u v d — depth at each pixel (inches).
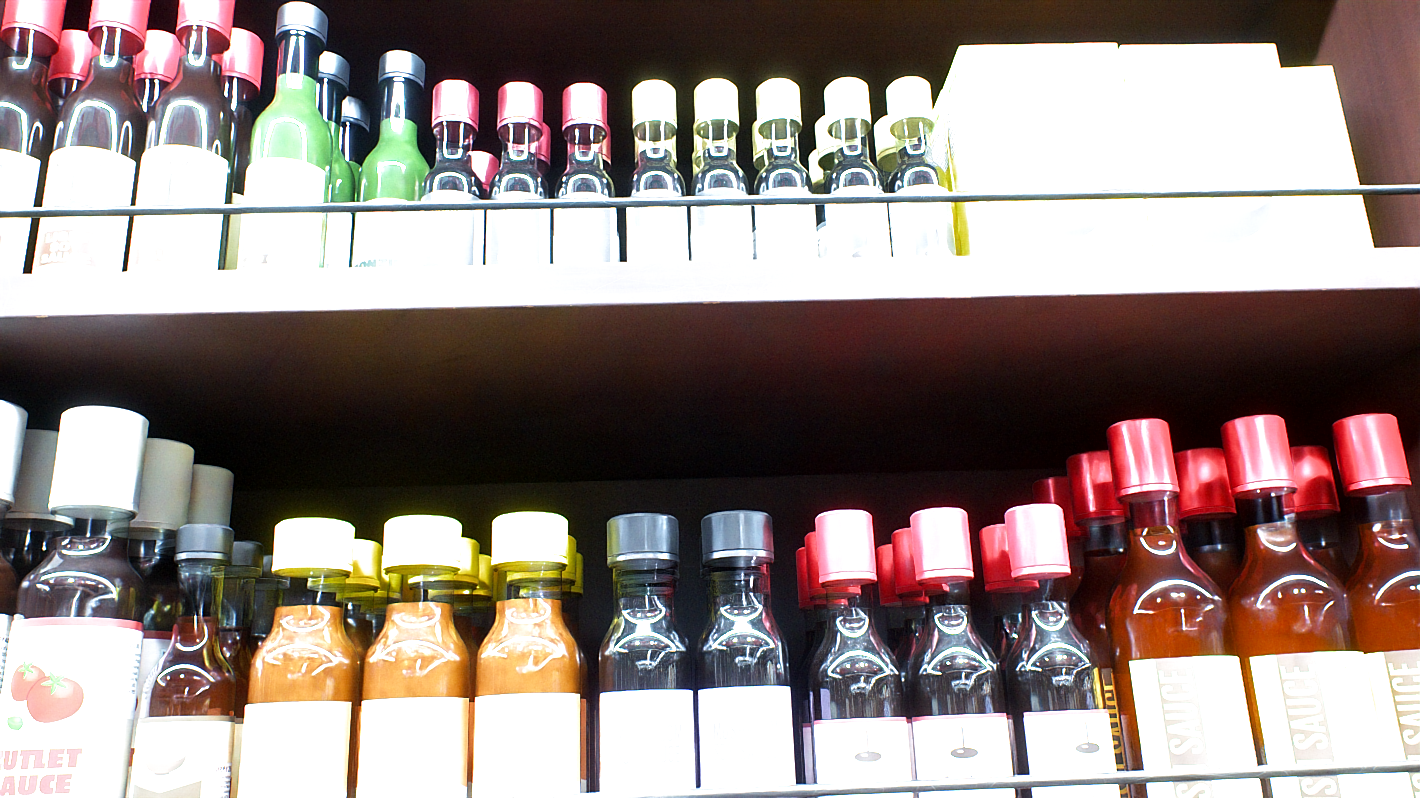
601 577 37.26
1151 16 34.24
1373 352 28.00
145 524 25.94
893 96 27.16
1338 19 30.62
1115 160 26.23
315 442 32.27
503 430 31.80
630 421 31.41
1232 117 26.81
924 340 25.94
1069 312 24.56
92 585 22.79
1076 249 25.53
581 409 30.14
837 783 20.93
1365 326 26.14
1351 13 30.04
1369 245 27.02
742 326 24.64
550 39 34.23
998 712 22.87
